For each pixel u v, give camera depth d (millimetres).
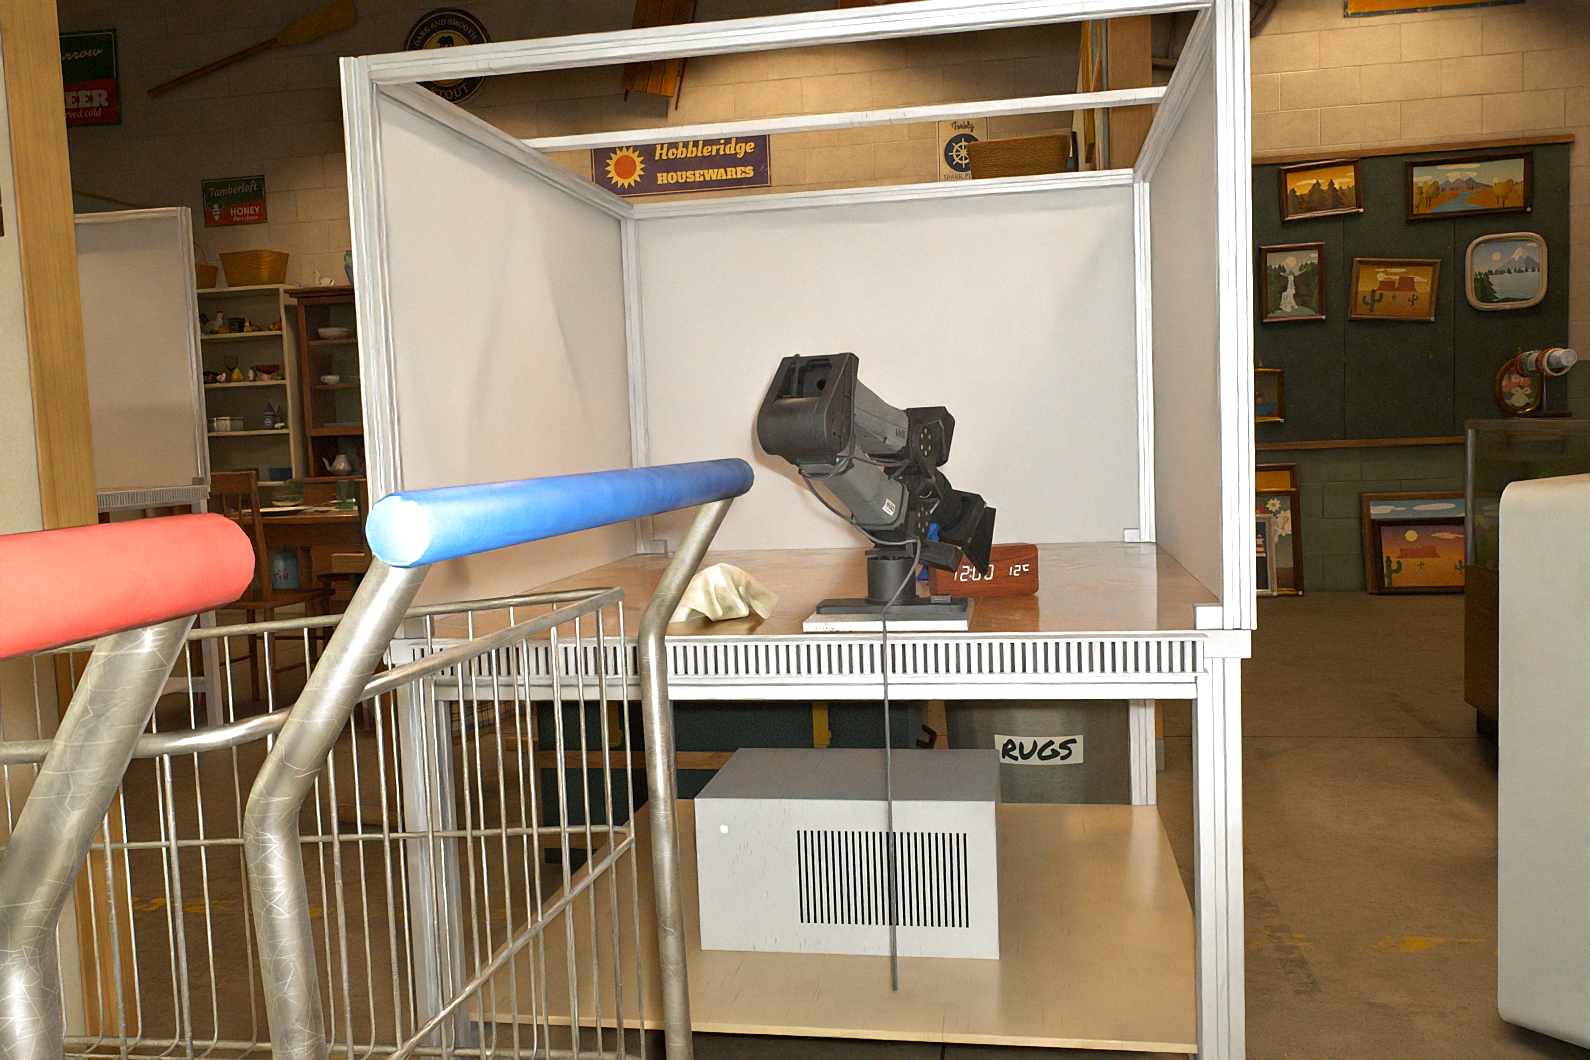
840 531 2652
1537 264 6783
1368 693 4526
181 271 4325
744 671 1523
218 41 8061
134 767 4147
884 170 7387
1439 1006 2139
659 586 980
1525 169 6748
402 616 516
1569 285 6795
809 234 2612
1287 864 2840
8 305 1463
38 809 381
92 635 326
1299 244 6972
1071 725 2692
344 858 3139
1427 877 2729
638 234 2668
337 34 7915
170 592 348
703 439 2686
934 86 7298
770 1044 2097
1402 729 3998
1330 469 7087
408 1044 656
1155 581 1908
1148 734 2520
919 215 2571
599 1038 911
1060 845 2308
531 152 2095
